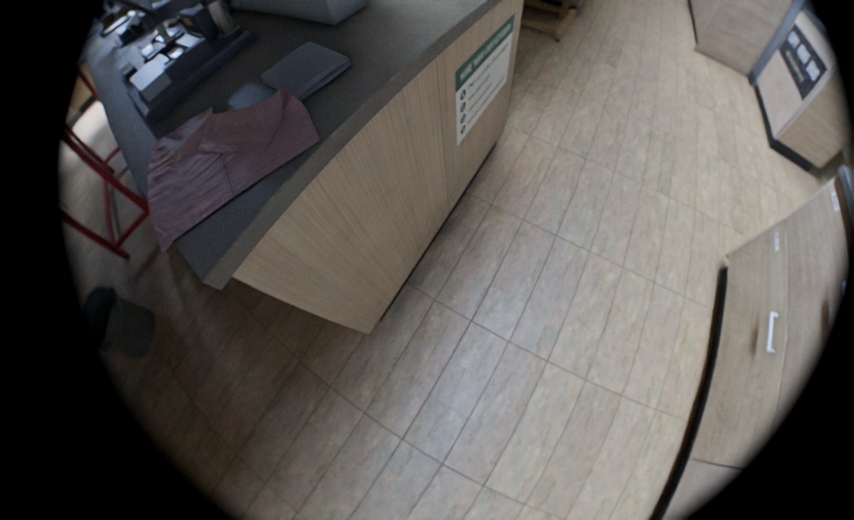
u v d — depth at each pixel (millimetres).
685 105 1800
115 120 505
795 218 722
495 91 1123
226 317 1085
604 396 924
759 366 619
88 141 1835
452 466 816
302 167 400
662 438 805
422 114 694
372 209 670
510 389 963
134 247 1247
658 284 1150
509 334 1074
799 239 671
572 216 1348
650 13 2636
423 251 1158
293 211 443
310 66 493
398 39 575
